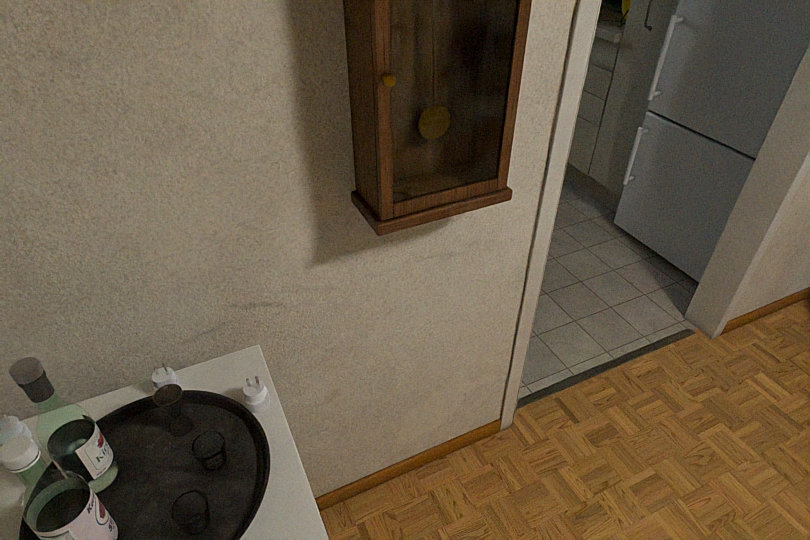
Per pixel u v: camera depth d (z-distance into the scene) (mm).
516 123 1143
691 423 1928
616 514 1670
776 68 1922
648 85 2509
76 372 1024
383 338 1356
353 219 1101
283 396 1317
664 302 2428
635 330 2291
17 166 785
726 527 1640
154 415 938
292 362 1263
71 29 720
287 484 841
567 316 2359
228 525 787
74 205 849
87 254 903
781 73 1911
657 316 2358
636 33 2493
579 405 1988
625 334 2272
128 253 933
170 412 870
